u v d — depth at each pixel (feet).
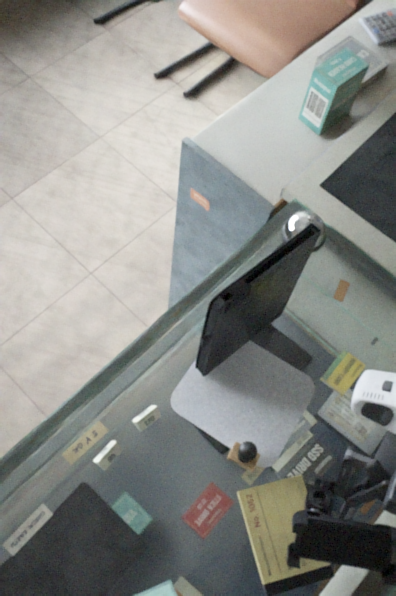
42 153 7.848
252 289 2.629
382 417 2.022
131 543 3.396
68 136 8.008
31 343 6.636
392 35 5.104
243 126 4.590
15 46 8.701
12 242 7.207
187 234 5.322
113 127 8.133
